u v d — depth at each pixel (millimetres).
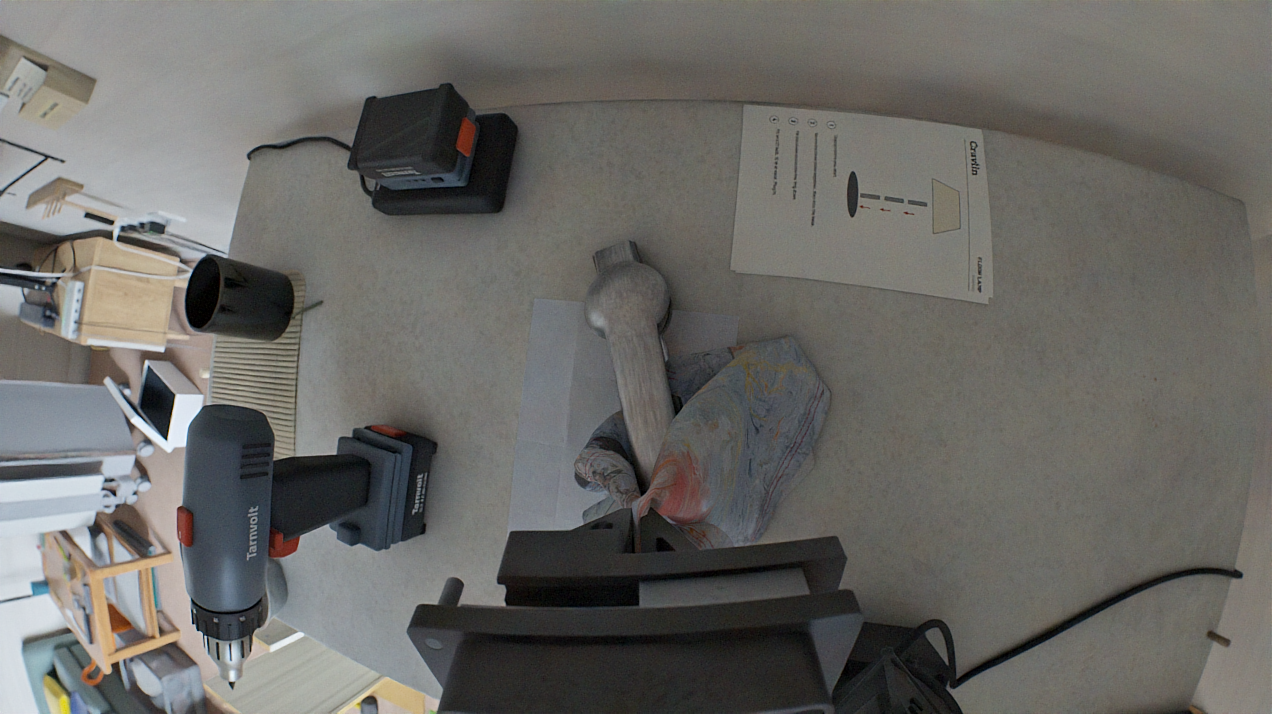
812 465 334
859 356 335
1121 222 283
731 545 234
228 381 489
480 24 344
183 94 420
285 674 996
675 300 371
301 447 452
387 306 435
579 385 383
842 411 335
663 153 383
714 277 365
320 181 477
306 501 284
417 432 416
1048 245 301
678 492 183
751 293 358
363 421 432
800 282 349
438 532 404
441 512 404
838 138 348
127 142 531
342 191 466
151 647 1337
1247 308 236
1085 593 268
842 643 95
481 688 85
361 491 340
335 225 463
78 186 689
